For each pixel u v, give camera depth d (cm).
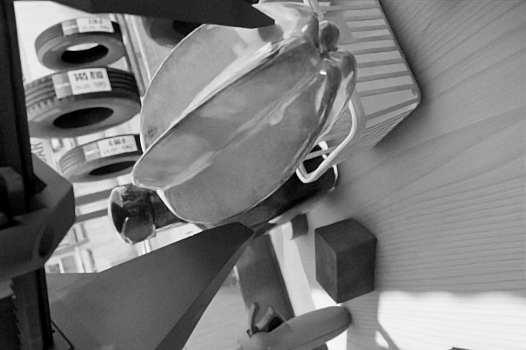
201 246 18.3
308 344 63.0
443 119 39.7
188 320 15.9
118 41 214.5
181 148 17.4
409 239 48.4
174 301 16.0
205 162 18.8
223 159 18.3
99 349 14.4
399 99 43.8
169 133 16.3
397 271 52.0
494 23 32.9
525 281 36.0
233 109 16.1
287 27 16.1
